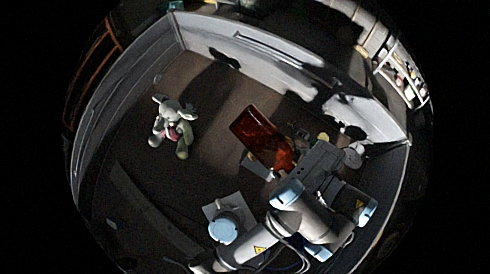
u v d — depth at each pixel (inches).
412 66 37.09
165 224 22.91
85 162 20.28
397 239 22.48
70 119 33.88
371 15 37.93
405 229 20.86
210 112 30.34
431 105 29.98
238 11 68.02
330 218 9.24
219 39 26.21
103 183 25.69
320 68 19.90
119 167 25.39
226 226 17.21
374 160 25.36
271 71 27.11
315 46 63.40
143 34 21.48
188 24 25.55
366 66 62.07
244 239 9.54
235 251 9.10
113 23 36.70
